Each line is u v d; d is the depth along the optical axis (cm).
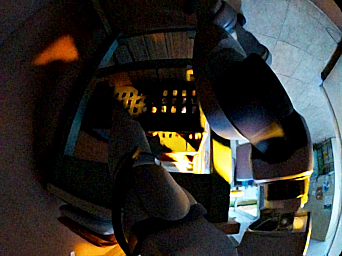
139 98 46.5
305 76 59.5
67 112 42.6
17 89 19.4
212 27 20.1
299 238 5.6
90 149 57.8
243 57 16.5
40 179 28.6
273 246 8.0
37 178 27.4
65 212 28.9
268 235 10.0
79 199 27.2
